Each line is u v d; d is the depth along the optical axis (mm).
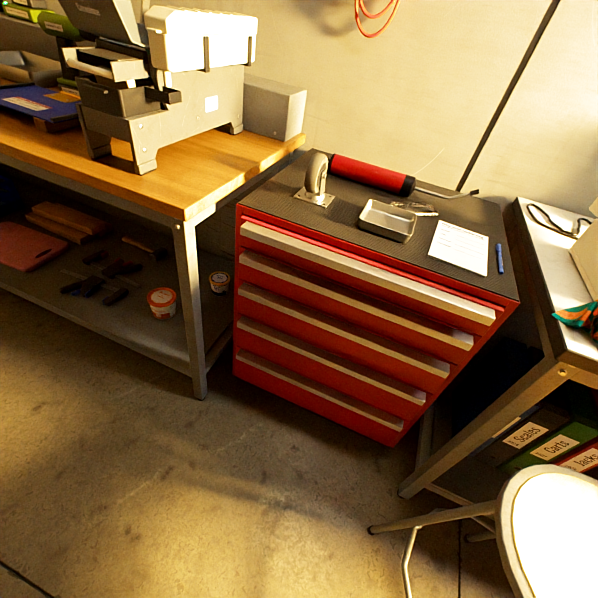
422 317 802
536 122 956
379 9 937
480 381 1118
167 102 704
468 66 938
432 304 734
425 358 866
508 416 736
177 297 1471
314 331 989
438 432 1181
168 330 1327
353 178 1040
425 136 1084
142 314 1367
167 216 765
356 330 902
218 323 1396
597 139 928
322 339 998
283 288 929
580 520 584
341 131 1173
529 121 961
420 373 927
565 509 594
